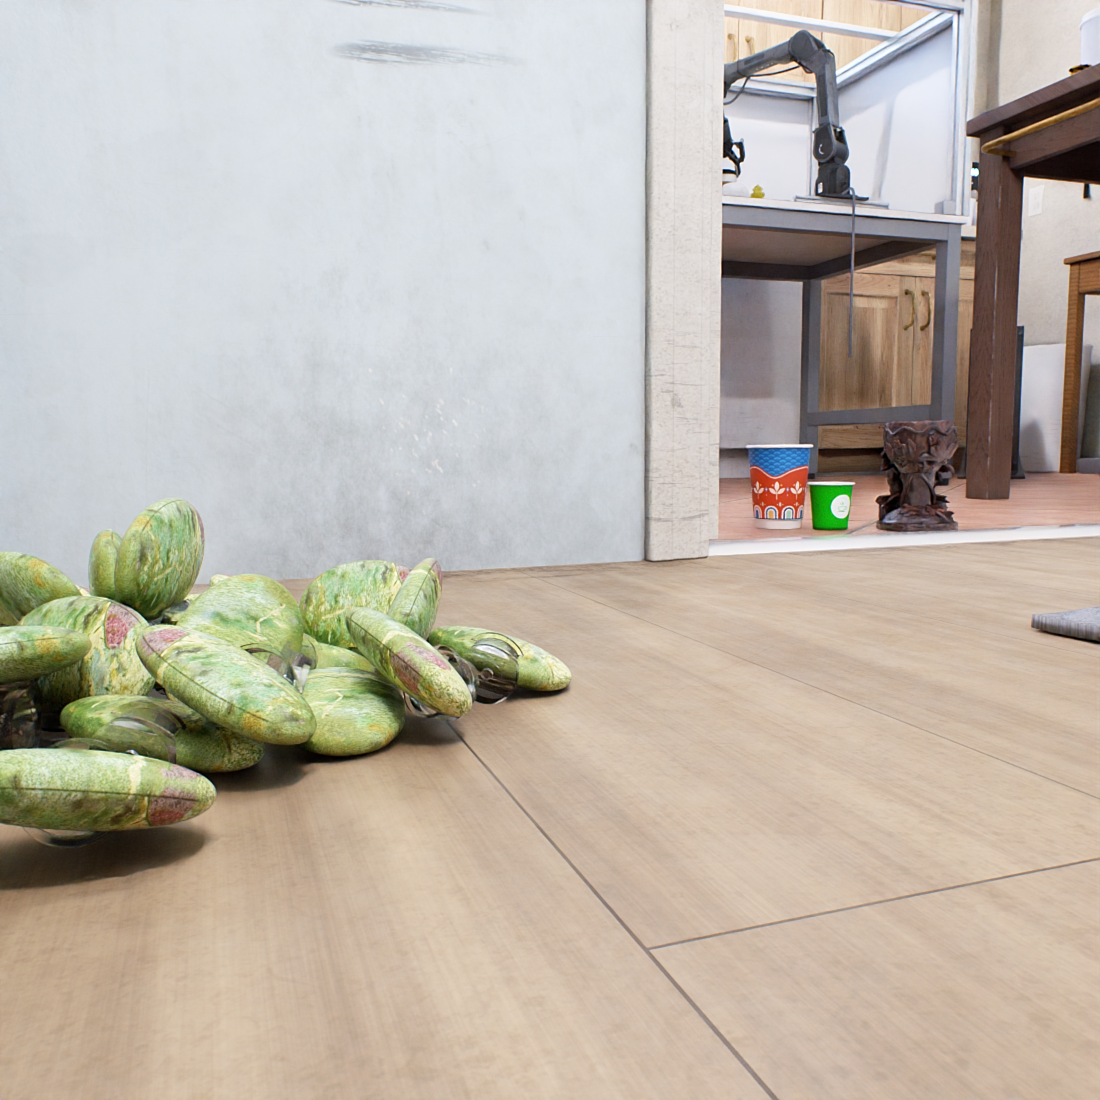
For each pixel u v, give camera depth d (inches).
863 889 9.73
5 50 28.97
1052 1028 7.42
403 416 34.07
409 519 34.50
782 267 120.58
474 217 34.25
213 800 10.70
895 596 28.35
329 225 32.59
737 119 118.87
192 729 12.80
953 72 98.54
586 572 34.35
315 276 32.60
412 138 33.25
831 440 135.01
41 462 30.33
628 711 16.29
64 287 30.08
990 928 8.94
